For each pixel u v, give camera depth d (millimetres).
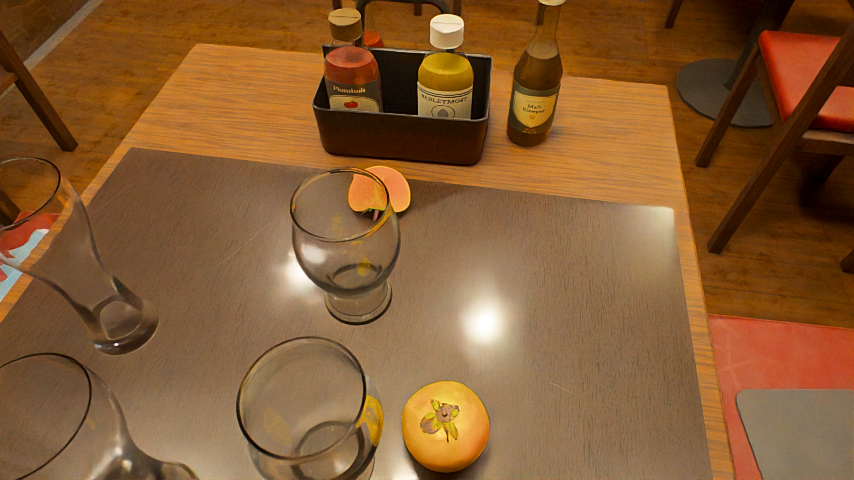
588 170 745
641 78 2120
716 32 2316
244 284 632
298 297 620
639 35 2307
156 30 2365
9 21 2107
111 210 705
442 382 498
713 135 1706
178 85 873
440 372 562
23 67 1652
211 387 554
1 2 2064
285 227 684
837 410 812
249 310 610
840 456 771
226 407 541
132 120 1991
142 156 767
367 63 665
